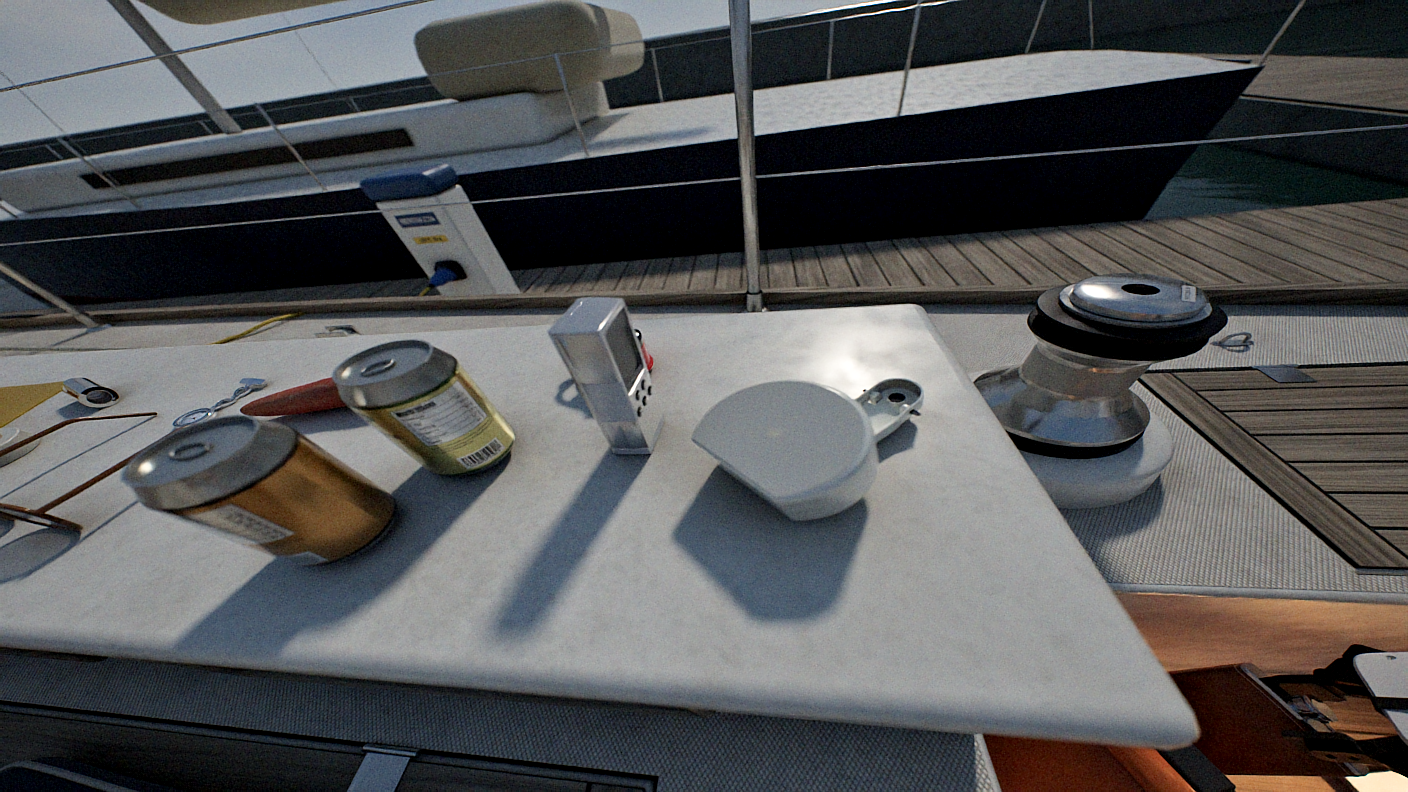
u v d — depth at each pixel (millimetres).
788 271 2588
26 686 473
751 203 730
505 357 453
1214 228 2348
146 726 431
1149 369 644
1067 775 439
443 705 408
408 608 245
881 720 186
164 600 269
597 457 321
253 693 438
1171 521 460
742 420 254
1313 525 439
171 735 417
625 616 226
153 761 401
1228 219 2411
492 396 400
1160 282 392
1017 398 485
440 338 507
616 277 2842
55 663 490
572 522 277
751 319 452
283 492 221
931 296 849
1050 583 213
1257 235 2229
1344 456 495
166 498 198
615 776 358
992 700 180
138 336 1270
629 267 2952
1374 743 348
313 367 489
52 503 302
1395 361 597
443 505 302
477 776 363
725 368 389
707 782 342
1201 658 627
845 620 211
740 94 610
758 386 266
